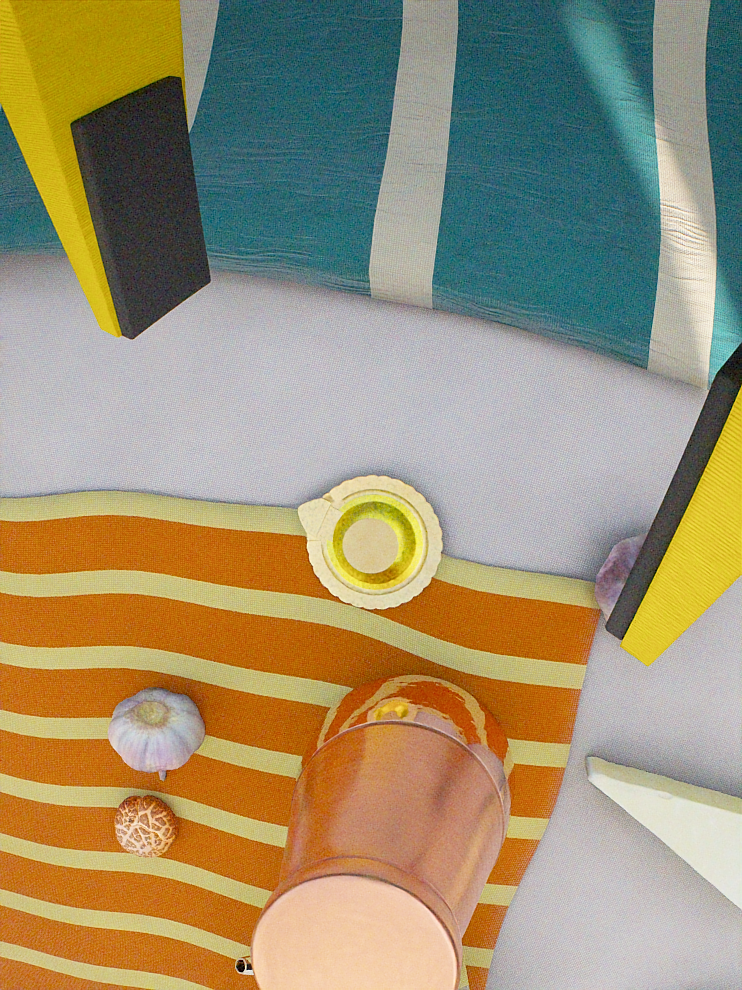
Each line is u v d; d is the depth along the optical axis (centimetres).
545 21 36.7
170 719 55.3
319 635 55.5
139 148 6.7
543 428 48.7
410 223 42.3
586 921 59.7
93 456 53.8
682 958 59.5
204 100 42.7
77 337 51.0
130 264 8.0
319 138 42.8
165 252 8.2
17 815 64.5
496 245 42.4
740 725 53.0
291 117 42.7
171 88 6.2
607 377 46.9
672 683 52.9
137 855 61.8
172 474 53.5
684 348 43.7
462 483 50.8
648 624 7.0
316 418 50.8
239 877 62.9
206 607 56.1
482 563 52.4
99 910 66.2
